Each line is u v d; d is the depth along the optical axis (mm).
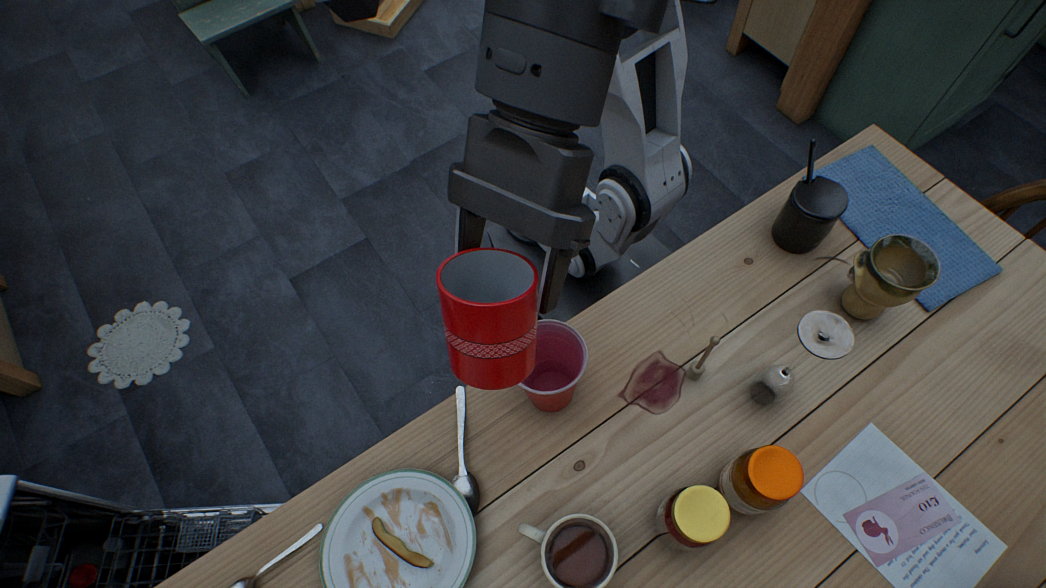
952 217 771
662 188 933
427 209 1732
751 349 684
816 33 1629
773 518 596
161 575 1162
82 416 1440
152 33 2103
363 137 1866
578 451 629
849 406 651
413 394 1463
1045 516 596
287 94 1957
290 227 1703
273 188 1771
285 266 1641
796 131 1870
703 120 1894
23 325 1558
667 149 890
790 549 582
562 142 316
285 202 1746
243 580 567
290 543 587
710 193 1755
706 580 570
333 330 1547
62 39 2090
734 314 705
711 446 631
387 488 595
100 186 1777
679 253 746
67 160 1826
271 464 1384
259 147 1848
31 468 1381
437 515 592
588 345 687
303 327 1552
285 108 1927
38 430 1424
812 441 633
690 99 1939
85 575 1157
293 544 582
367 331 1545
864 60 1627
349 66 2019
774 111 1912
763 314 705
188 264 1645
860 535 587
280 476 1370
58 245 1677
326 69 2013
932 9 1403
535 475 617
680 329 696
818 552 581
